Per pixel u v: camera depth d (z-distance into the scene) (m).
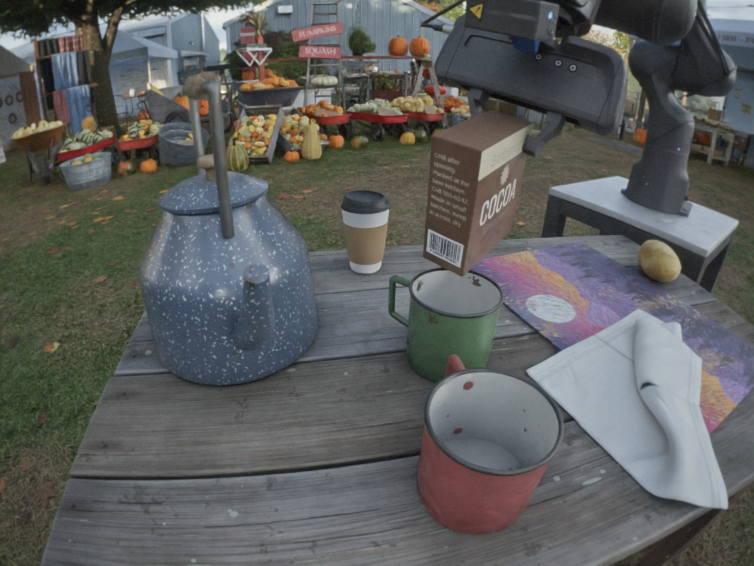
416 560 0.224
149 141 3.650
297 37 5.212
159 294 0.320
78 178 3.141
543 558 0.217
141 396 0.343
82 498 0.240
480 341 0.348
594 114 0.302
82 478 0.262
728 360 0.373
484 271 0.564
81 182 3.172
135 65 11.027
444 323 0.336
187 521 0.239
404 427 0.325
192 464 0.283
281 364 0.374
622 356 0.389
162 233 0.329
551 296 0.505
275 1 12.712
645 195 0.779
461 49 0.369
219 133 0.269
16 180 4.128
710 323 0.442
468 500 0.217
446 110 5.959
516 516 0.236
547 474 0.277
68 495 0.239
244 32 5.752
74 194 3.097
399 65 14.887
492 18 0.269
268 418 0.331
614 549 0.214
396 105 5.020
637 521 0.230
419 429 0.323
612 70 0.282
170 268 0.317
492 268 0.573
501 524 0.231
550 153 4.556
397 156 3.940
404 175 3.217
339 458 0.297
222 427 0.319
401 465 0.291
